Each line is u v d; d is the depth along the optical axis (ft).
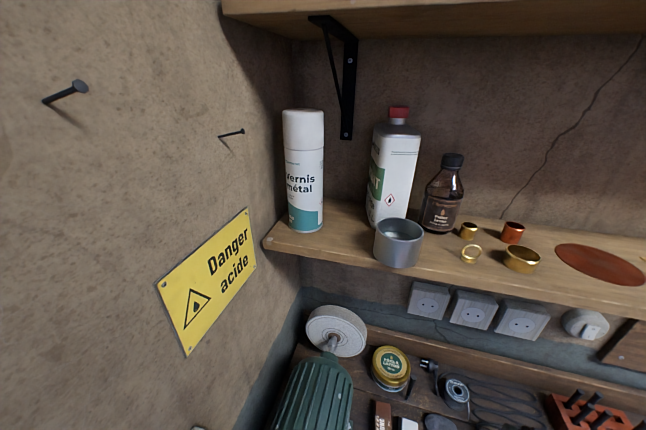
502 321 1.871
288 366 2.391
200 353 1.062
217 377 1.216
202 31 0.831
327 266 2.233
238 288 1.274
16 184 0.463
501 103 1.348
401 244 1.119
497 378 2.199
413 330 2.317
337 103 1.572
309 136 1.196
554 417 1.902
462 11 0.768
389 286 2.149
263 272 1.553
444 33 1.152
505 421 1.924
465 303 1.885
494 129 1.412
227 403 1.347
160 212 0.772
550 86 1.262
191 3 0.774
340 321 1.930
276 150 1.489
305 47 1.474
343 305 2.412
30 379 0.523
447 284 1.981
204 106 0.886
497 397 2.052
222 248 1.095
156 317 0.814
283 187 1.668
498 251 1.326
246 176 1.213
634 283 1.124
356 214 1.664
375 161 1.370
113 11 0.575
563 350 1.977
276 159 1.506
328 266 2.230
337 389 1.540
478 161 1.510
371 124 1.575
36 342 0.524
